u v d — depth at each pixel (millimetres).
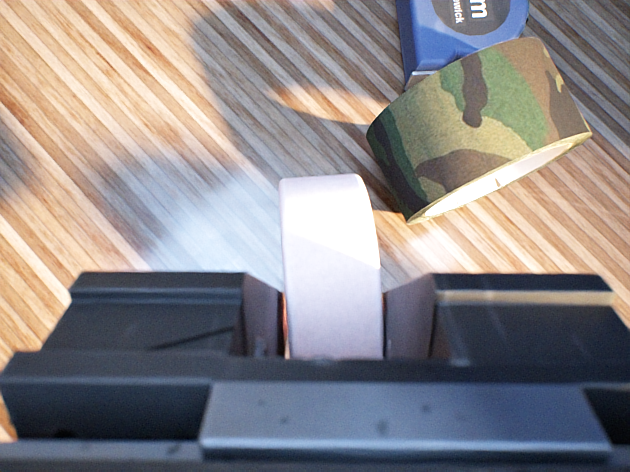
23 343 307
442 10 322
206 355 63
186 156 334
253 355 90
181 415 63
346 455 53
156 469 50
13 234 318
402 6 340
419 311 90
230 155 336
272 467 50
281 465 51
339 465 51
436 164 252
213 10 354
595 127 354
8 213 321
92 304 78
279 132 340
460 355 68
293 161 337
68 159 329
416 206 269
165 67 345
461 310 76
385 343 141
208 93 343
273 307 124
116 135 334
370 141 292
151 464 51
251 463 51
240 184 332
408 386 59
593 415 55
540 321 74
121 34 347
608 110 357
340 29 357
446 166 249
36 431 64
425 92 251
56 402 62
